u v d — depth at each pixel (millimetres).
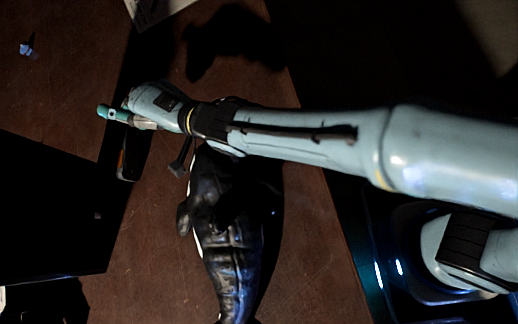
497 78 1463
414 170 242
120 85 839
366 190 1305
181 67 807
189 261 680
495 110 1432
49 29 957
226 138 481
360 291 590
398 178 254
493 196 220
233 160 650
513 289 538
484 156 215
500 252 459
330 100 1626
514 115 1409
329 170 1542
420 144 236
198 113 532
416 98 254
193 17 838
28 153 593
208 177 615
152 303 677
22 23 992
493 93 1451
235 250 582
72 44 918
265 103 728
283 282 626
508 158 208
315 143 319
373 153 264
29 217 564
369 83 1600
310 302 606
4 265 502
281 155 403
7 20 1012
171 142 761
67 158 689
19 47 968
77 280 731
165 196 730
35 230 573
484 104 1449
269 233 655
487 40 1515
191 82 789
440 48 1559
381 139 261
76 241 660
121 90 835
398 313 1172
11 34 992
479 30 1535
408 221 833
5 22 1012
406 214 839
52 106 878
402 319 1165
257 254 594
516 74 1448
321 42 1717
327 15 1749
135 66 843
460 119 230
